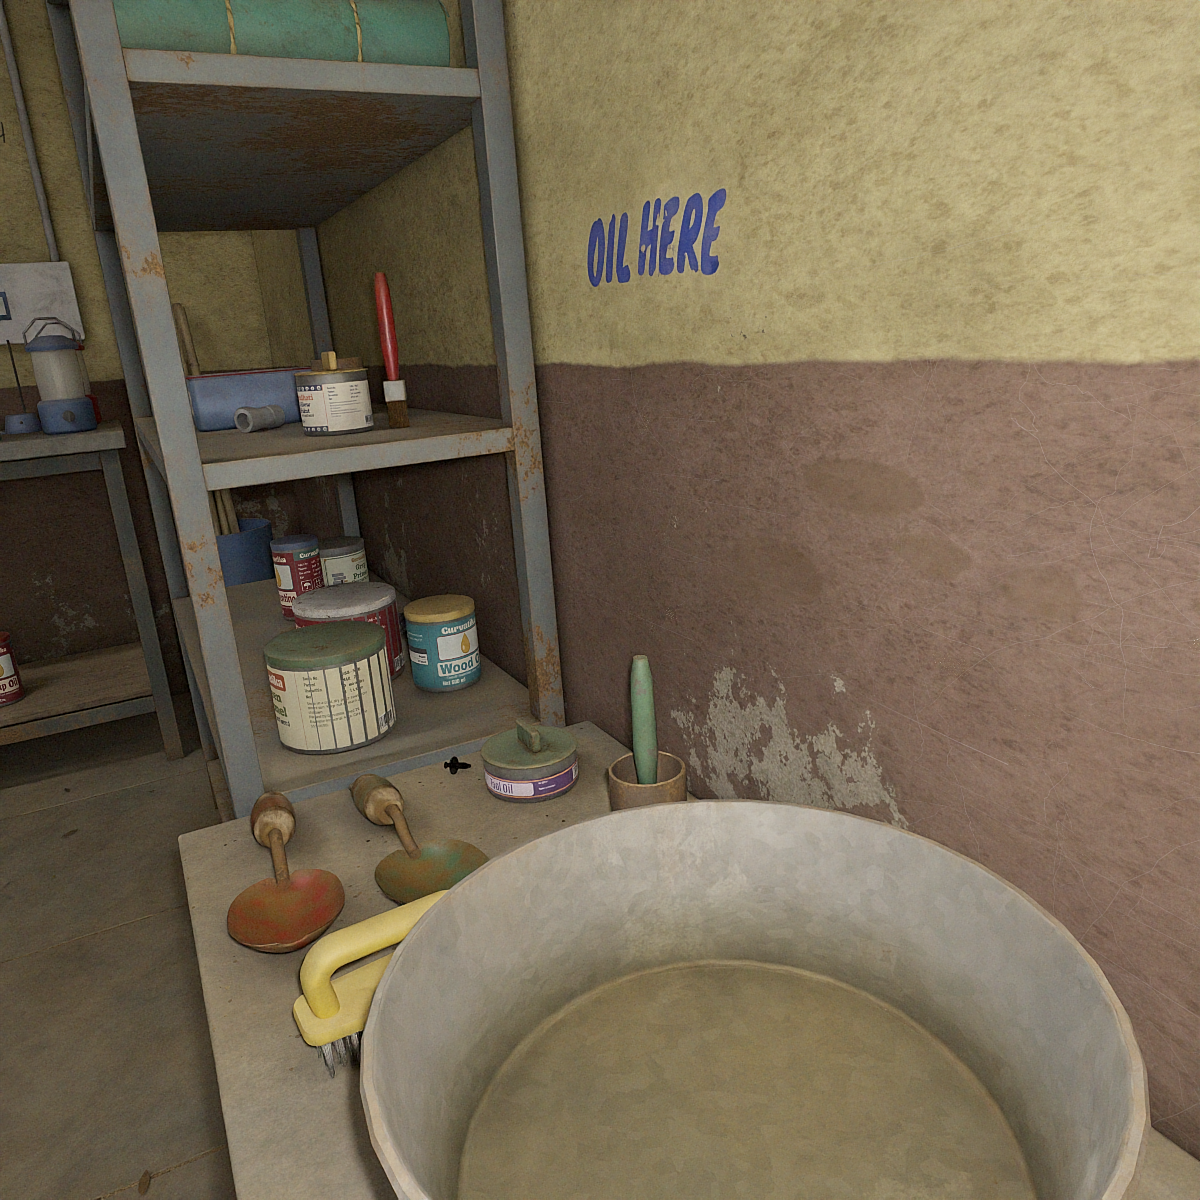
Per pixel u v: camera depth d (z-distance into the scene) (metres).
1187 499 0.447
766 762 0.816
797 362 0.678
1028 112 0.481
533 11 0.929
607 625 1.050
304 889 0.807
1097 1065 0.418
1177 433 0.445
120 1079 1.315
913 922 0.564
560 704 1.196
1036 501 0.522
